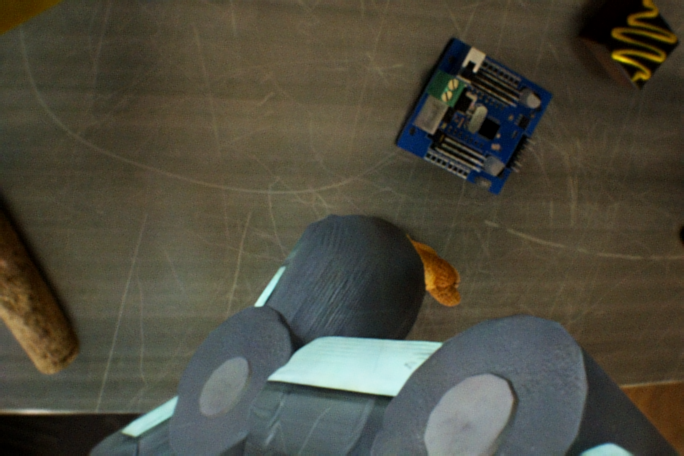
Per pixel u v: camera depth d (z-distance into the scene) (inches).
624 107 14.95
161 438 4.51
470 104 13.86
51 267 12.96
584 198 15.34
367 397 3.59
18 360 13.29
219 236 13.60
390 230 6.01
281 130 13.31
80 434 49.91
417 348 3.75
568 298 15.99
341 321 5.64
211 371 4.58
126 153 12.72
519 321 3.28
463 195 14.60
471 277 15.20
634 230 15.92
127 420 50.50
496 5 13.61
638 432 3.06
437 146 13.93
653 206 15.87
